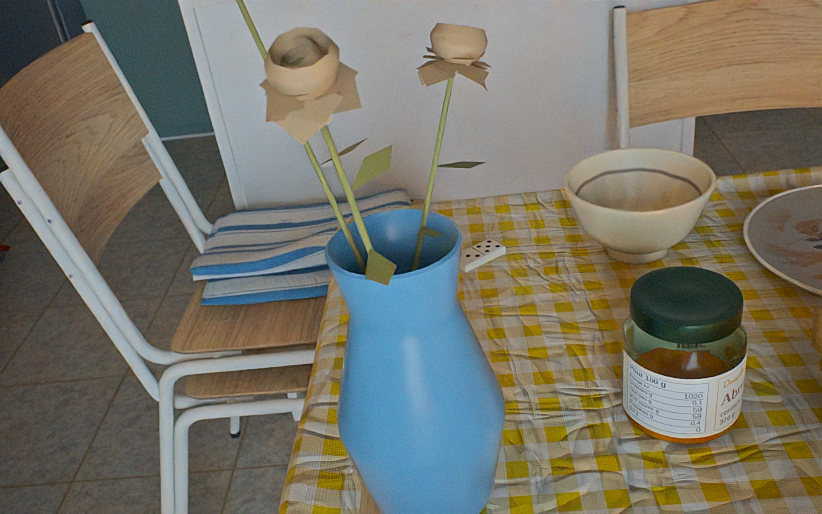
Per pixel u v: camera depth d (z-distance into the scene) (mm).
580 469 526
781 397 560
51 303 2252
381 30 1286
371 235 461
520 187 1429
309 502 522
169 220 2610
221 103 1353
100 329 2107
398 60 1311
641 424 540
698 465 517
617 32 1220
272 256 1122
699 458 522
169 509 1194
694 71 1255
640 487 508
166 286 2254
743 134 2636
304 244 1126
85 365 1977
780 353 599
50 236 992
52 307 2234
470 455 454
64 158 1074
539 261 747
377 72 1322
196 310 1159
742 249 723
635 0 1257
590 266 730
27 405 1869
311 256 1140
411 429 441
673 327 489
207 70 1311
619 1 1258
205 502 1543
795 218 740
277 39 306
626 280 704
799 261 683
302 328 1087
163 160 1311
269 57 299
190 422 1115
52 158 1043
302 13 1273
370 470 463
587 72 1318
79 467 1671
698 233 755
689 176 731
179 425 1118
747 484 500
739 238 740
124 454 1686
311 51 299
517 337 654
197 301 1180
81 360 1997
